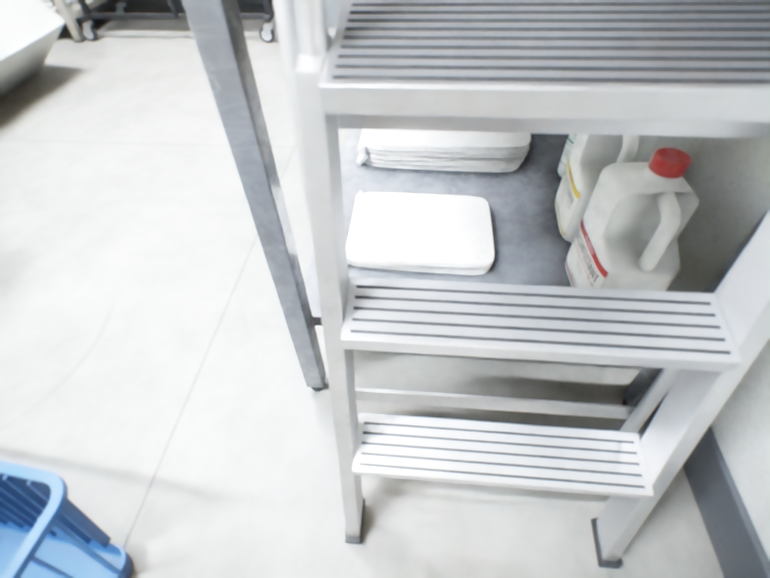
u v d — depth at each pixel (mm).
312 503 780
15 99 1940
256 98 478
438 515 762
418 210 954
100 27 2579
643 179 632
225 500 787
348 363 511
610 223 672
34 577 712
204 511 776
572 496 778
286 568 714
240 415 897
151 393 937
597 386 923
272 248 615
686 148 860
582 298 463
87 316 1086
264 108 1827
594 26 338
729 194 734
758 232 407
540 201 1004
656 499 584
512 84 297
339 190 405
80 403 925
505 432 609
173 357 998
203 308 1094
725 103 292
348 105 316
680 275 860
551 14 351
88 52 2309
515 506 769
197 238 1276
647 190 621
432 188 1048
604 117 308
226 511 775
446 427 615
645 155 797
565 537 735
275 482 806
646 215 656
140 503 787
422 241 886
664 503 767
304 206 1367
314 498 786
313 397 921
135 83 2028
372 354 990
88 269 1199
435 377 946
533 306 459
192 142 1651
